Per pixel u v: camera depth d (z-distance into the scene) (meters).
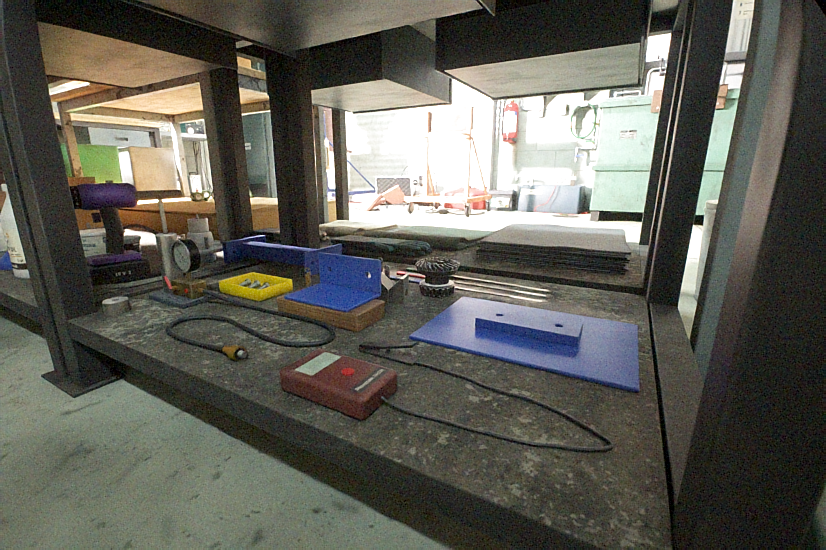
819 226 0.166
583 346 0.538
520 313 0.620
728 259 0.567
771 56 0.494
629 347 0.534
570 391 0.438
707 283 0.592
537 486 0.306
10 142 0.623
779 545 0.200
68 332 0.668
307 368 0.436
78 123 3.277
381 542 0.410
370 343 0.533
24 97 0.578
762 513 0.201
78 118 3.255
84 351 0.692
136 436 0.578
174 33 0.893
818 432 0.182
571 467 0.325
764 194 0.182
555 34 0.927
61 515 0.443
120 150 2.426
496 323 0.587
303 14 0.694
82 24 0.744
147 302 0.752
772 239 0.175
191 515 0.444
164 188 2.593
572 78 1.175
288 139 1.129
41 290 0.687
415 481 0.327
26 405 0.657
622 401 0.418
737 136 0.538
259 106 2.091
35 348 0.876
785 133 0.166
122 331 0.613
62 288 0.652
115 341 0.578
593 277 0.913
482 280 0.880
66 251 0.650
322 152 1.955
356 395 0.384
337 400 0.395
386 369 0.433
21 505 0.454
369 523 0.433
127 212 1.873
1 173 1.897
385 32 1.131
